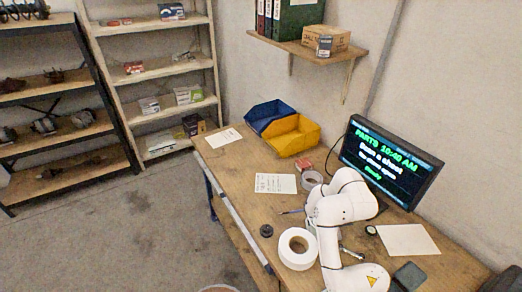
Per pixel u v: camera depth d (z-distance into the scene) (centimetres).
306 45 111.7
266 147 151.6
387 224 107.4
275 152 147.7
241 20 195.9
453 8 77.8
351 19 110.5
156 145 264.0
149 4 224.0
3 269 179.8
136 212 220.5
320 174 126.3
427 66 89.6
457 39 79.4
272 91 189.7
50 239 199.1
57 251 190.9
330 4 117.7
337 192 73.3
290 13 111.0
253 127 159.7
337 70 127.2
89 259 185.7
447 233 103.1
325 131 150.8
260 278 151.0
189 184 248.0
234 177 131.0
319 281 88.4
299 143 143.2
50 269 179.8
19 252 190.3
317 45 100.7
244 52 208.7
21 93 179.5
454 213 97.9
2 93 179.6
